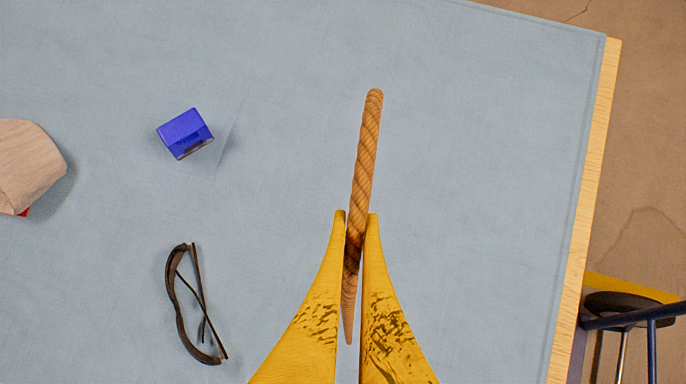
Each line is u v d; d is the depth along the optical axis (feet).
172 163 2.296
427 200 2.244
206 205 2.244
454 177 2.271
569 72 2.403
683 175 5.236
